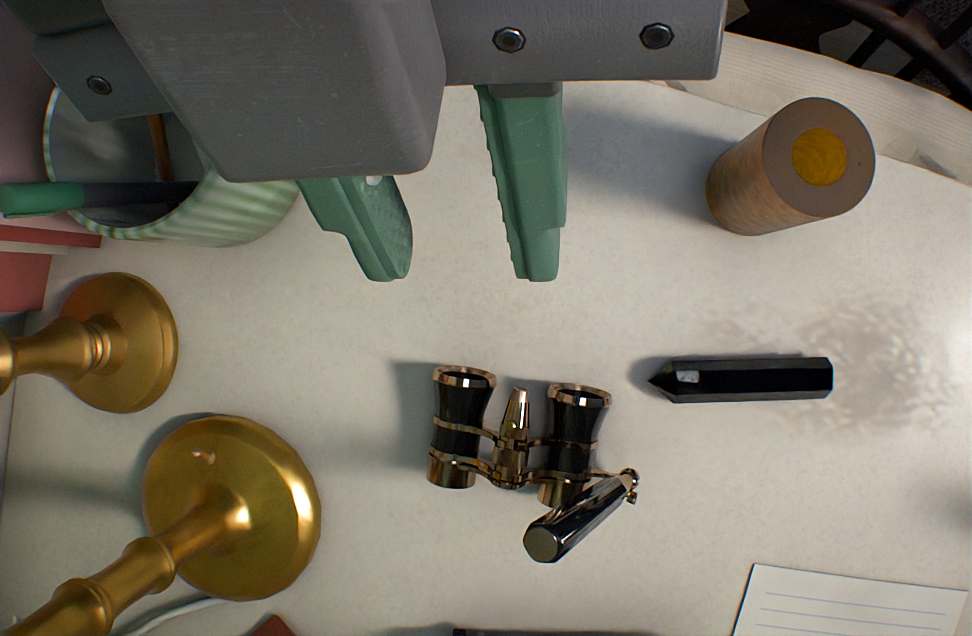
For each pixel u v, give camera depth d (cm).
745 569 36.3
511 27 8.9
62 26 9.1
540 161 13.3
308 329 37.6
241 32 6.7
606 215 36.0
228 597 37.3
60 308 38.9
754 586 36.1
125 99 10.6
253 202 32.0
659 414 36.3
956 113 40.7
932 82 108.1
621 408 36.4
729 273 35.6
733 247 35.5
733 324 35.6
